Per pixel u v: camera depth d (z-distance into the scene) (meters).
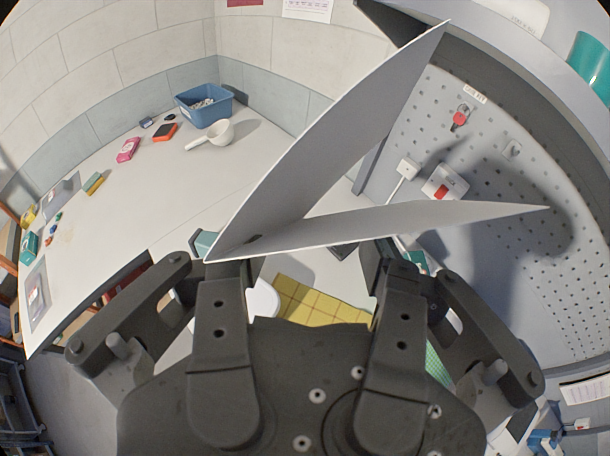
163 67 0.662
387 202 0.593
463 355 0.050
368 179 0.616
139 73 0.594
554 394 0.273
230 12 0.539
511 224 0.334
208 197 0.597
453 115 0.325
